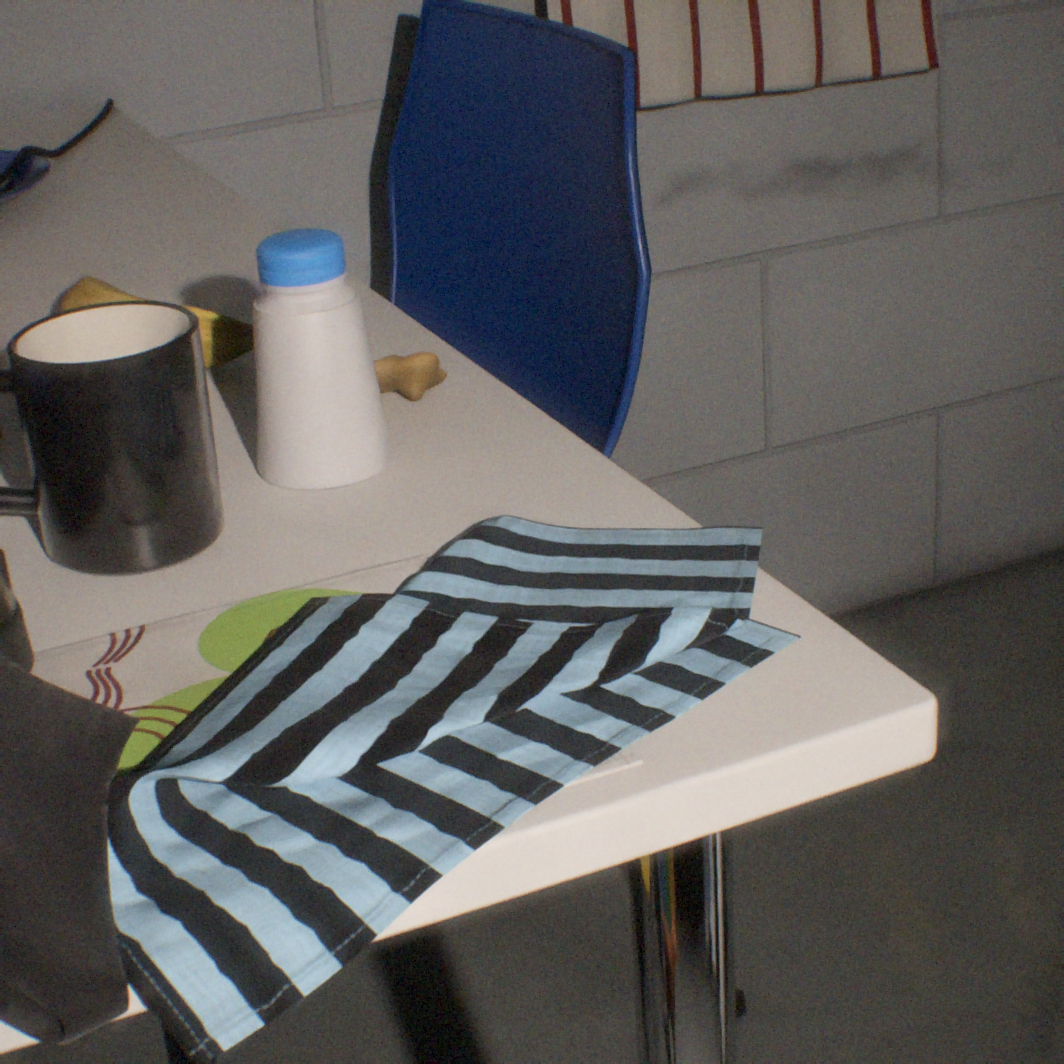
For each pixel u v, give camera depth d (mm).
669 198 2006
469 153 1628
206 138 1783
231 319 1031
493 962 1755
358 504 878
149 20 1720
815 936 1756
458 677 720
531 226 1567
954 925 1753
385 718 685
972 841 1869
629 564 802
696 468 2141
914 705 691
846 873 1839
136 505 813
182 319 839
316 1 1778
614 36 1820
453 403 980
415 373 974
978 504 2330
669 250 2028
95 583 824
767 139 2028
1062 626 2237
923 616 2283
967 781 1964
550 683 697
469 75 1607
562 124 1502
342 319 874
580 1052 1636
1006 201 2184
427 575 789
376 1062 1640
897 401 2222
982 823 1895
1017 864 1829
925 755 699
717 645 738
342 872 620
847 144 2070
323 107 1819
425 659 735
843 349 2165
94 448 800
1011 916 1758
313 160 1834
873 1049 1610
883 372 2199
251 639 766
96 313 853
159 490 815
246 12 1754
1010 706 2088
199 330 821
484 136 1606
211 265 1221
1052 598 2300
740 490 2176
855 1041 1621
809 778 679
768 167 2040
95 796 629
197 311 1031
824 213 2090
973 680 2143
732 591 775
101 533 816
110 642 771
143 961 590
